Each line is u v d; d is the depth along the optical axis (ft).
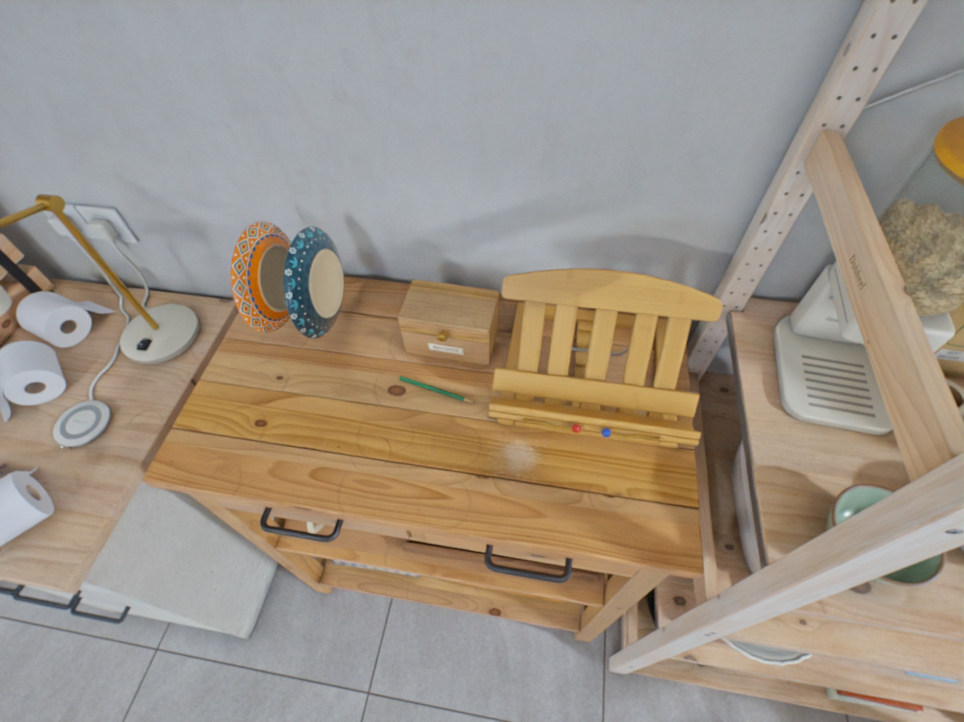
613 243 2.809
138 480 2.995
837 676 3.244
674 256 2.810
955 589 1.990
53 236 3.583
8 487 2.619
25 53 2.479
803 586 1.701
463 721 4.231
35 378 3.115
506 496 2.439
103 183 3.090
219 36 2.254
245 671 4.466
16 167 3.105
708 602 2.418
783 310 2.830
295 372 2.880
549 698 4.313
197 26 2.234
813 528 2.136
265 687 4.394
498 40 2.076
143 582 3.188
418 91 2.303
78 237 2.819
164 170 2.927
